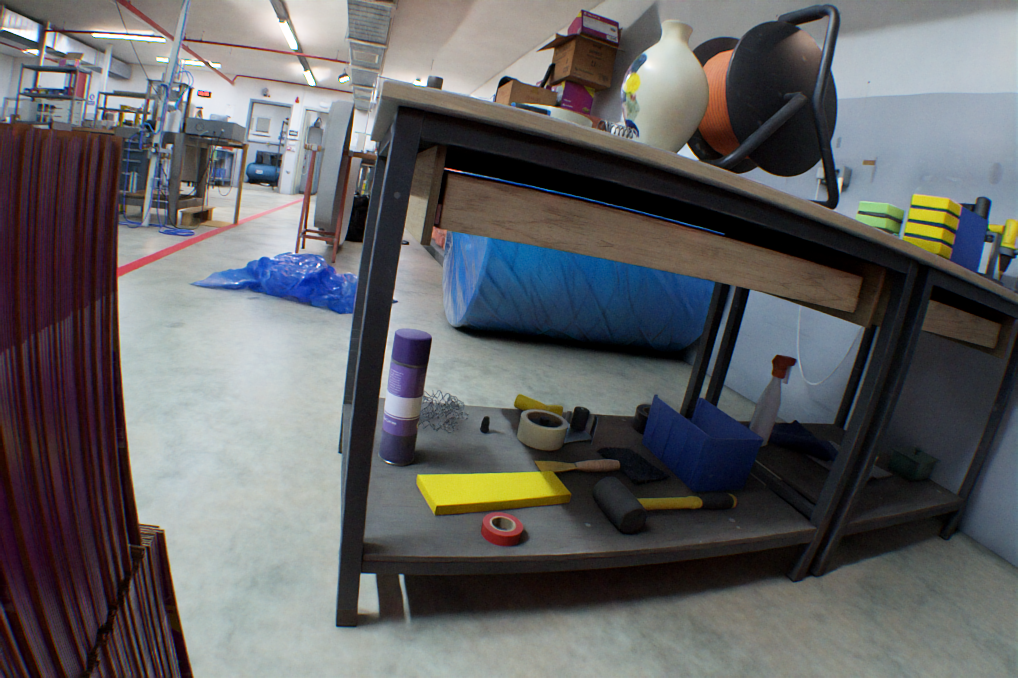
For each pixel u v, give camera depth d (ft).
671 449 3.611
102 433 0.910
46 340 0.674
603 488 2.868
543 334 8.280
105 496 0.935
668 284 7.697
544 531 2.613
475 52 22.416
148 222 12.261
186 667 1.422
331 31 21.850
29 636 0.562
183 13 11.001
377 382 1.959
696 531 2.832
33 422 0.637
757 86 2.208
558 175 3.548
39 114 16.375
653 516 2.935
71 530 0.767
